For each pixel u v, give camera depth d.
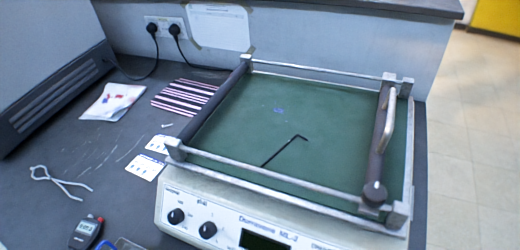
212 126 0.489
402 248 0.328
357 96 0.511
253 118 0.494
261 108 0.513
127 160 0.630
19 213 0.539
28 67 0.663
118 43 1.037
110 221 0.513
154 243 0.474
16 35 0.612
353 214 0.341
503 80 1.954
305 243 0.362
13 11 0.587
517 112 1.682
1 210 0.547
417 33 0.578
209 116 0.483
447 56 2.264
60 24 0.719
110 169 0.614
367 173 0.352
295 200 0.367
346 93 0.521
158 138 0.673
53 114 0.763
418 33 0.577
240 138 0.460
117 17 0.938
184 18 0.822
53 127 0.756
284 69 0.801
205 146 0.454
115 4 0.897
